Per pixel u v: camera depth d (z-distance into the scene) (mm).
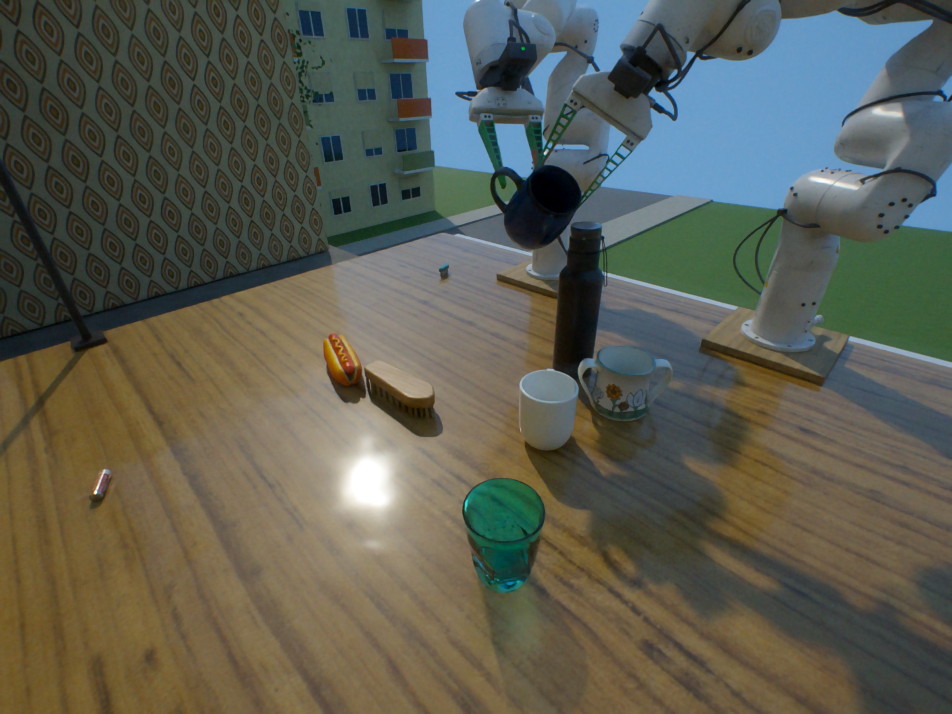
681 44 539
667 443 673
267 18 3169
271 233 3698
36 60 2486
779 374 819
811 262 781
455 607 471
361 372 822
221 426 741
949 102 624
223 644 447
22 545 554
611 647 433
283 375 869
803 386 785
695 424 708
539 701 397
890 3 622
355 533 554
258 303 1172
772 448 657
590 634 444
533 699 398
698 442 673
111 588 502
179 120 3020
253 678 420
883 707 385
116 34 2670
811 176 758
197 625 463
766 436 679
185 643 449
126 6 2659
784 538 529
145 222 3081
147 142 2942
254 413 768
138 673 426
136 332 1049
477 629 451
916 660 415
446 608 470
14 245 2675
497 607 470
